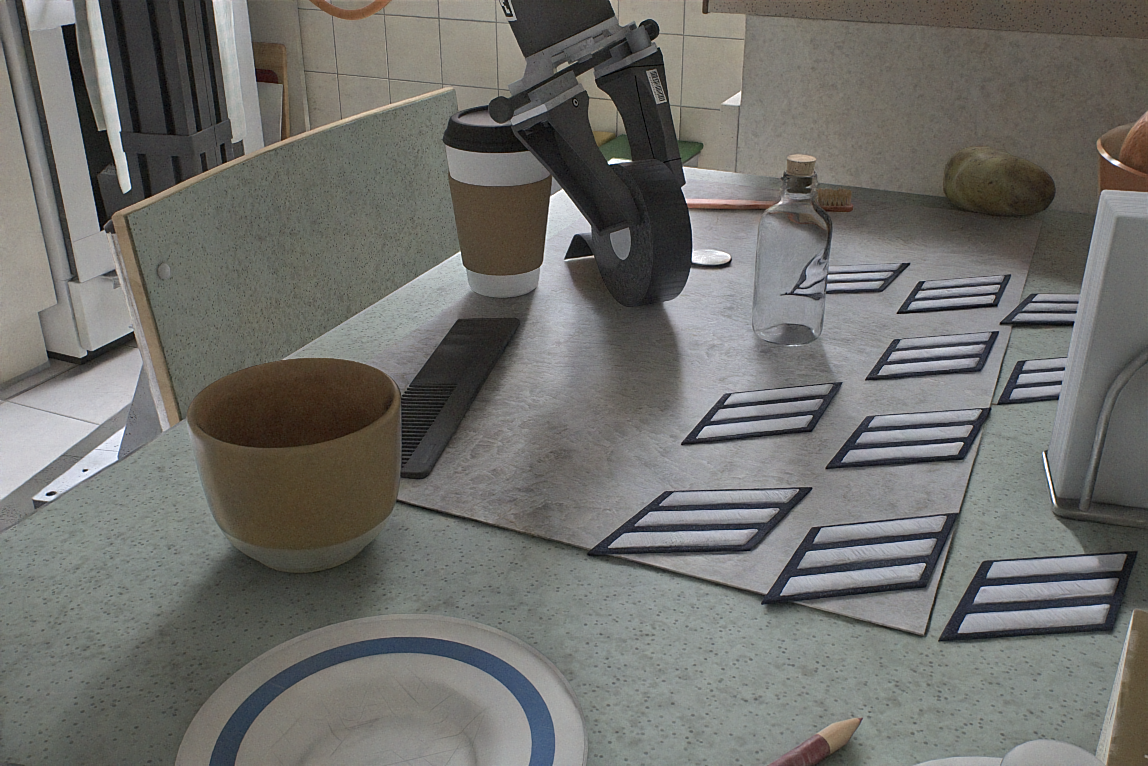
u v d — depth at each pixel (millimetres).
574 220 839
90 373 2360
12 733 363
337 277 856
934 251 771
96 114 2186
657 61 685
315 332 835
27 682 385
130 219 642
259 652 399
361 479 418
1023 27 897
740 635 406
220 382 449
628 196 635
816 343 634
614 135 2573
